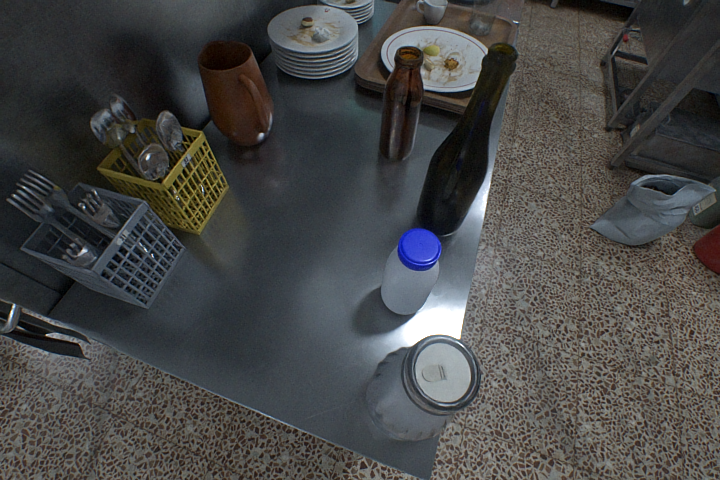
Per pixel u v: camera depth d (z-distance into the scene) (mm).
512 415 1215
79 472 1080
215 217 588
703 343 1365
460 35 835
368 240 573
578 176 1824
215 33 658
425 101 725
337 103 751
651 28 1858
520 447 1163
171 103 610
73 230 501
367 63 781
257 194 616
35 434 1129
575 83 2264
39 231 413
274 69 811
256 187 624
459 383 240
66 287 517
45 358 1262
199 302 508
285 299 515
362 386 455
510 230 1629
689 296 1475
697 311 1438
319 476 1105
